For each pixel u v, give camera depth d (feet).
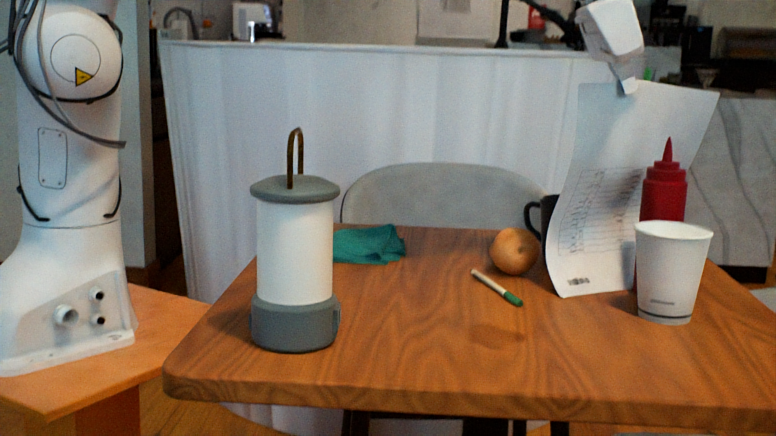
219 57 6.739
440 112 6.344
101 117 2.998
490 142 6.497
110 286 3.184
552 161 6.791
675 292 3.156
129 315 3.269
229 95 6.773
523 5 29.651
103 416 3.318
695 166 12.305
